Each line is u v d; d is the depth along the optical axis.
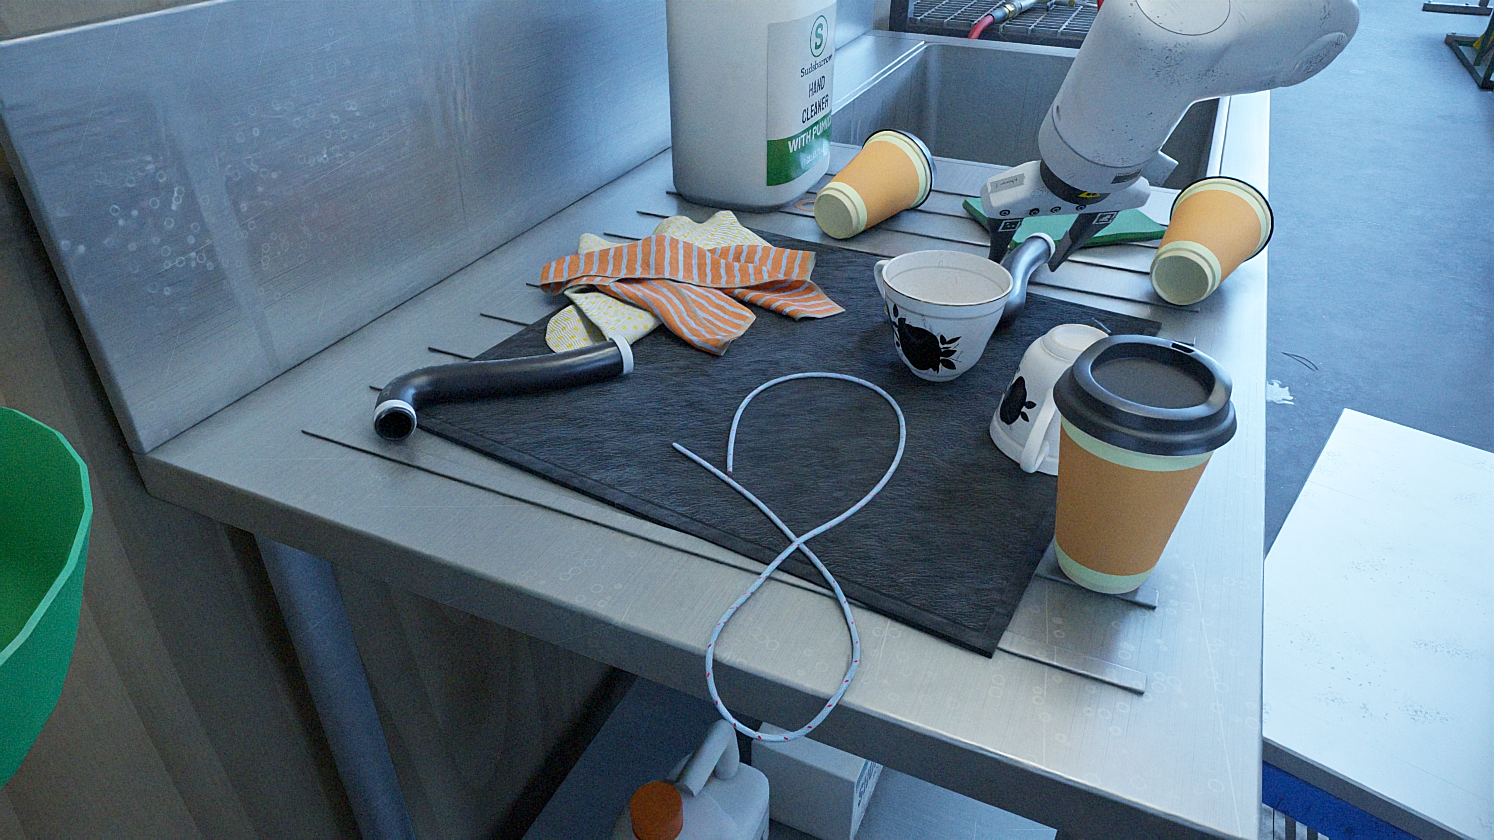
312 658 0.701
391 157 0.718
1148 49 0.530
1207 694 0.438
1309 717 0.508
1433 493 0.672
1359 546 0.624
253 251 0.628
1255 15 0.534
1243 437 0.614
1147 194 0.697
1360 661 0.541
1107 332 0.649
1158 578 0.503
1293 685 0.526
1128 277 0.816
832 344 0.705
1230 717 0.428
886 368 0.676
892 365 0.680
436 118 0.752
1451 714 0.510
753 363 0.681
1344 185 3.652
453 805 1.083
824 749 1.077
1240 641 0.466
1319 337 2.629
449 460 0.588
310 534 0.554
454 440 0.603
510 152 0.844
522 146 0.857
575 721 1.317
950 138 1.639
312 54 0.635
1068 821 0.412
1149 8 0.529
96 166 0.524
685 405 0.634
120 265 0.549
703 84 0.881
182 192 0.573
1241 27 0.534
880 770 1.190
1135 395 0.445
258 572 0.749
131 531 0.642
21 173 0.496
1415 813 0.462
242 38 0.586
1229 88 0.566
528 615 0.503
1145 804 0.391
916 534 0.525
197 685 0.720
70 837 0.652
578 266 0.768
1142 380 0.455
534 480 0.572
